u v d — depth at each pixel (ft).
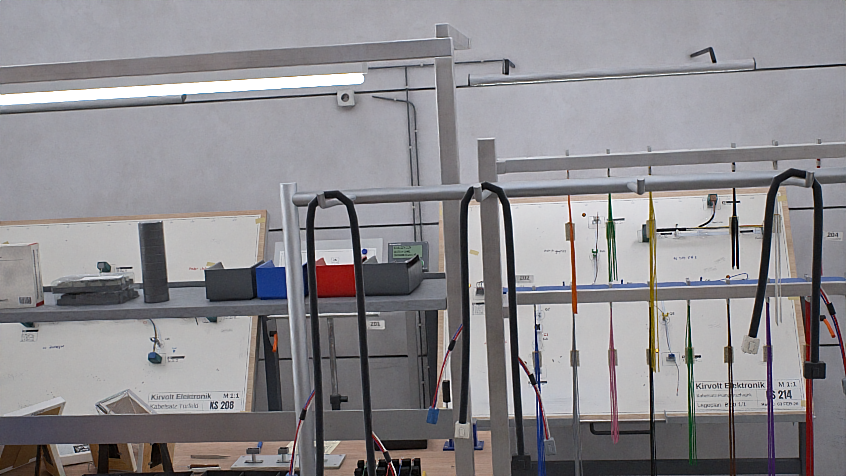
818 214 5.508
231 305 8.025
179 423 8.268
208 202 17.121
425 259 14.845
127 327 15.703
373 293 8.096
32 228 16.578
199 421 8.245
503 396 7.958
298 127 16.787
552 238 15.328
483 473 9.181
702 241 15.001
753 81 15.835
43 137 17.339
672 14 15.865
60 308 8.310
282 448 9.722
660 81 16.005
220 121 16.934
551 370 14.584
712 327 14.508
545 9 16.089
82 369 15.543
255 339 15.355
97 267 15.924
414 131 16.504
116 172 17.254
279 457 9.836
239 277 8.195
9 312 8.258
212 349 15.385
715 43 15.838
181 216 16.299
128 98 14.692
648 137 16.127
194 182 17.110
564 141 16.292
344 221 16.877
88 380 15.463
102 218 16.476
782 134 15.875
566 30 16.087
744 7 15.724
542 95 16.250
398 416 8.039
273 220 17.021
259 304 7.999
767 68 15.798
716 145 16.015
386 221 16.792
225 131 16.943
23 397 15.500
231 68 7.800
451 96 7.622
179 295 8.629
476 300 15.122
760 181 6.046
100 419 8.348
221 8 16.711
